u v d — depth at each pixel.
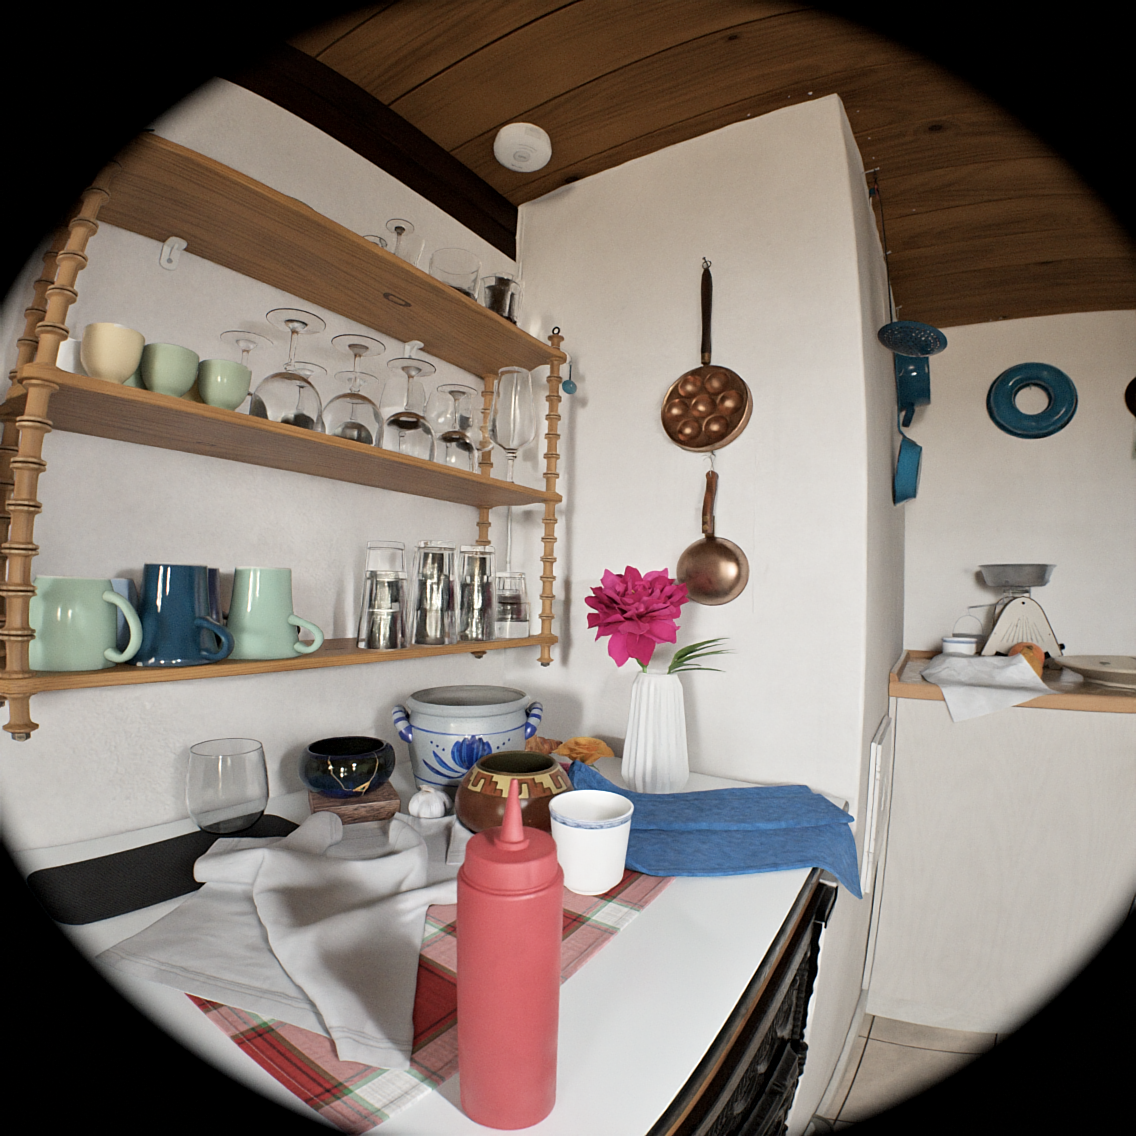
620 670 0.977
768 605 0.847
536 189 1.101
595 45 0.739
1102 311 1.368
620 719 0.972
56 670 0.402
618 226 1.021
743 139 0.892
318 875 0.488
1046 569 1.278
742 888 0.522
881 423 1.011
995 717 1.033
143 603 0.478
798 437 0.834
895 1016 1.150
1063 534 1.434
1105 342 1.372
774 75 0.777
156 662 0.465
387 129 0.860
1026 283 1.306
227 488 0.672
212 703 0.657
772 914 0.474
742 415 0.853
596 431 1.027
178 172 0.461
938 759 1.083
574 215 1.080
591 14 0.675
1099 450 1.387
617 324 1.014
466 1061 0.251
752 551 0.864
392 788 0.707
